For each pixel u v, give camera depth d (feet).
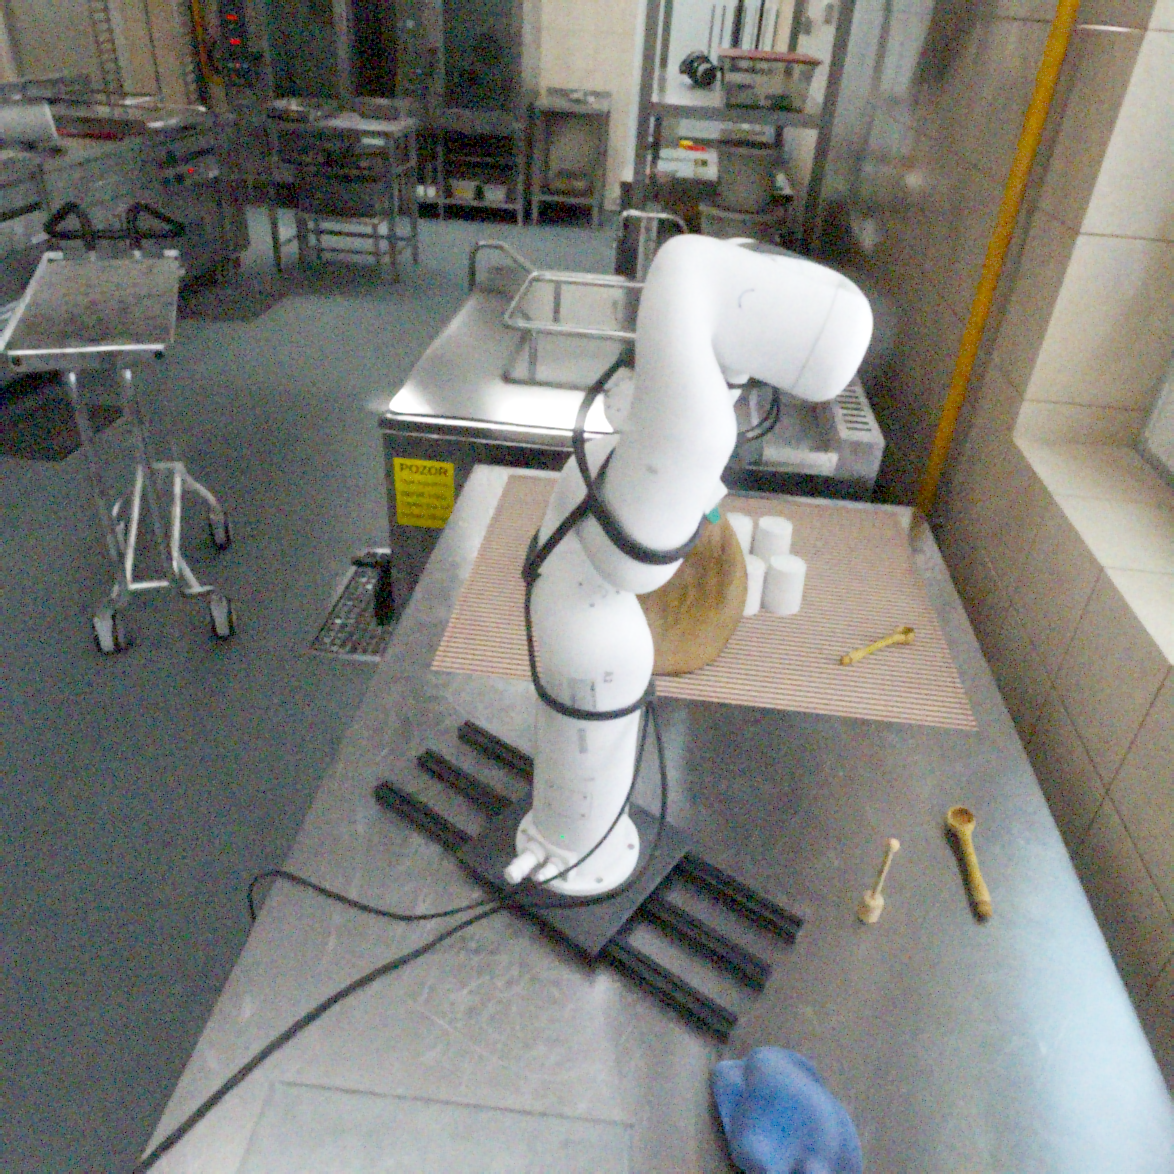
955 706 4.022
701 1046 2.660
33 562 9.559
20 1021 5.470
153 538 10.089
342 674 8.334
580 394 6.346
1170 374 4.834
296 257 20.143
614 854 3.018
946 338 6.573
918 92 8.139
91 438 6.999
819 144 9.216
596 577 2.644
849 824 3.413
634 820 3.252
